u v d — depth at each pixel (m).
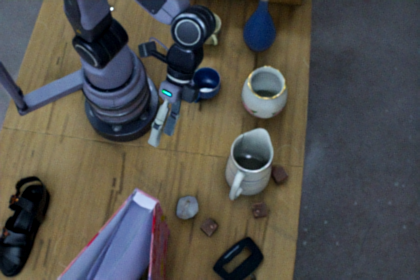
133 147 1.396
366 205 2.177
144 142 1.399
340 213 2.174
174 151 1.383
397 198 2.176
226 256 1.243
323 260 2.099
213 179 1.344
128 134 1.362
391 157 2.254
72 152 1.403
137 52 1.514
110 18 1.059
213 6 1.561
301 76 1.444
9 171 1.394
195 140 1.391
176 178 1.352
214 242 1.278
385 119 2.330
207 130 1.399
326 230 2.150
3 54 2.633
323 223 2.163
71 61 1.520
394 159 2.249
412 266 2.049
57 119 1.446
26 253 1.288
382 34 2.516
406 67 2.431
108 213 1.327
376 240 2.111
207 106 1.428
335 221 2.162
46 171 1.386
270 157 1.196
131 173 1.367
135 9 1.578
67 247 1.299
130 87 1.225
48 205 1.347
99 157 1.391
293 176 1.330
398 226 2.126
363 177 2.229
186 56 0.787
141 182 1.355
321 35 2.536
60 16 1.590
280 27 1.514
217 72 1.395
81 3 0.951
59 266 1.280
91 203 1.341
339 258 2.096
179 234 1.292
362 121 2.336
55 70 1.512
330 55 2.487
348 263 2.084
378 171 2.234
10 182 1.381
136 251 1.066
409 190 2.185
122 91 1.216
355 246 2.110
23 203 1.246
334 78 2.435
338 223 2.157
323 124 2.345
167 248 1.280
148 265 1.267
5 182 1.382
